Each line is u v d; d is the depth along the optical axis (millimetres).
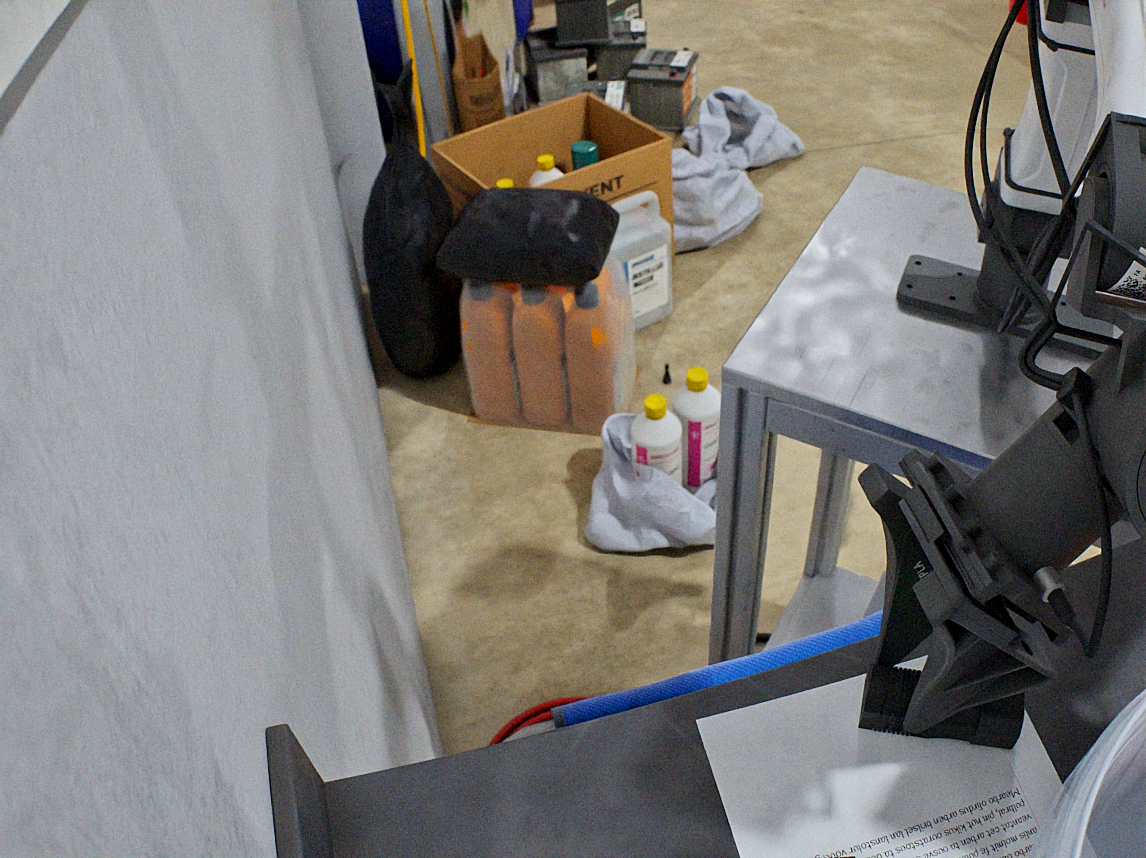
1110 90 335
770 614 1528
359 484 1162
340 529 882
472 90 2196
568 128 2247
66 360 277
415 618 1547
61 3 249
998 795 419
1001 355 745
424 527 1726
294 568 603
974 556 351
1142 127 326
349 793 457
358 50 1896
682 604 1559
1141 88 326
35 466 237
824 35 3262
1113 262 322
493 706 1452
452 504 1760
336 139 2022
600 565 1632
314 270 1171
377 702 831
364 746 692
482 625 1563
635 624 1540
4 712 185
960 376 731
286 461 669
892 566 431
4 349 229
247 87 833
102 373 311
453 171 2026
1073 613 345
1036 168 616
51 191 284
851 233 886
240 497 494
